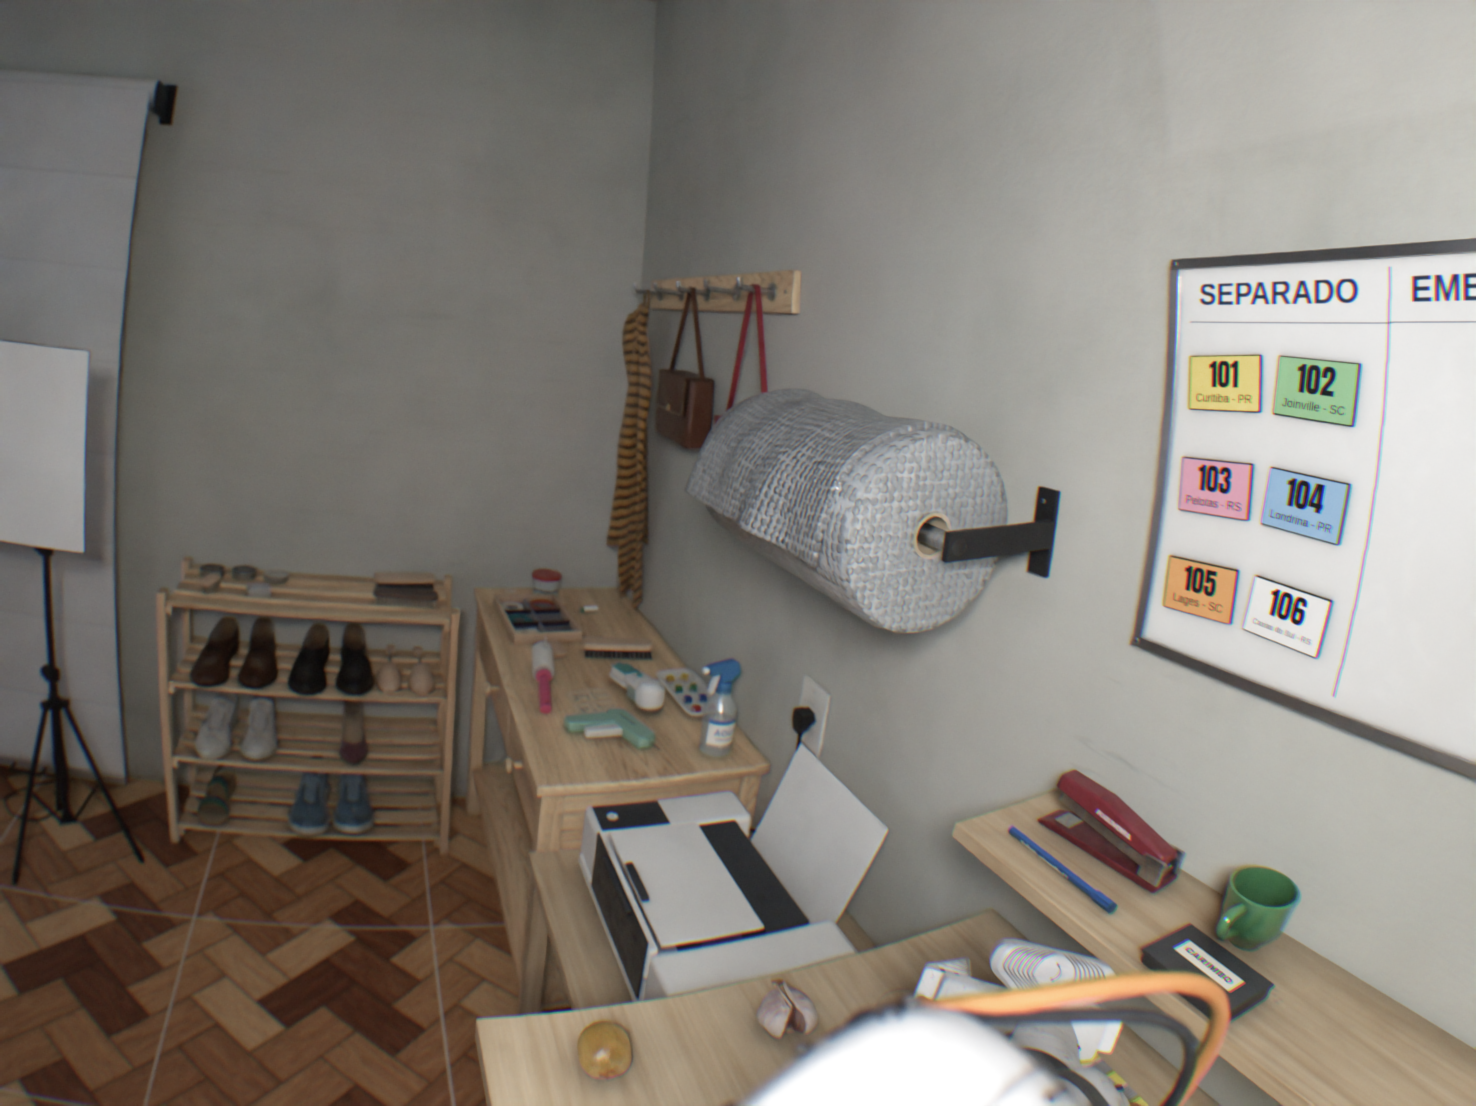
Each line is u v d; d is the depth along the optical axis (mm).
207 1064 949
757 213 1570
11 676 1718
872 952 608
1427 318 360
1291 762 394
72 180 1862
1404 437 367
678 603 1747
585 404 2239
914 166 1061
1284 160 502
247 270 2067
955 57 976
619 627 1857
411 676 1879
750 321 1558
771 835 975
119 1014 1013
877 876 866
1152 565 579
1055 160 788
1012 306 843
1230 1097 300
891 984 555
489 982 1309
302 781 1845
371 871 1667
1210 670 489
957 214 960
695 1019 533
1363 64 423
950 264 967
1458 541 309
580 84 2295
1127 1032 416
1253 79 533
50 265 1836
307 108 2127
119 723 1774
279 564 2031
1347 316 428
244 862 1611
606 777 1163
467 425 2166
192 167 2051
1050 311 781
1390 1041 201
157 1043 968
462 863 1748
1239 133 549
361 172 2149
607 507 2234
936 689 859
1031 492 772
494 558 2157
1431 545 329
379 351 2129
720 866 882
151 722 1910
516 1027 520
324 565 2057
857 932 846
